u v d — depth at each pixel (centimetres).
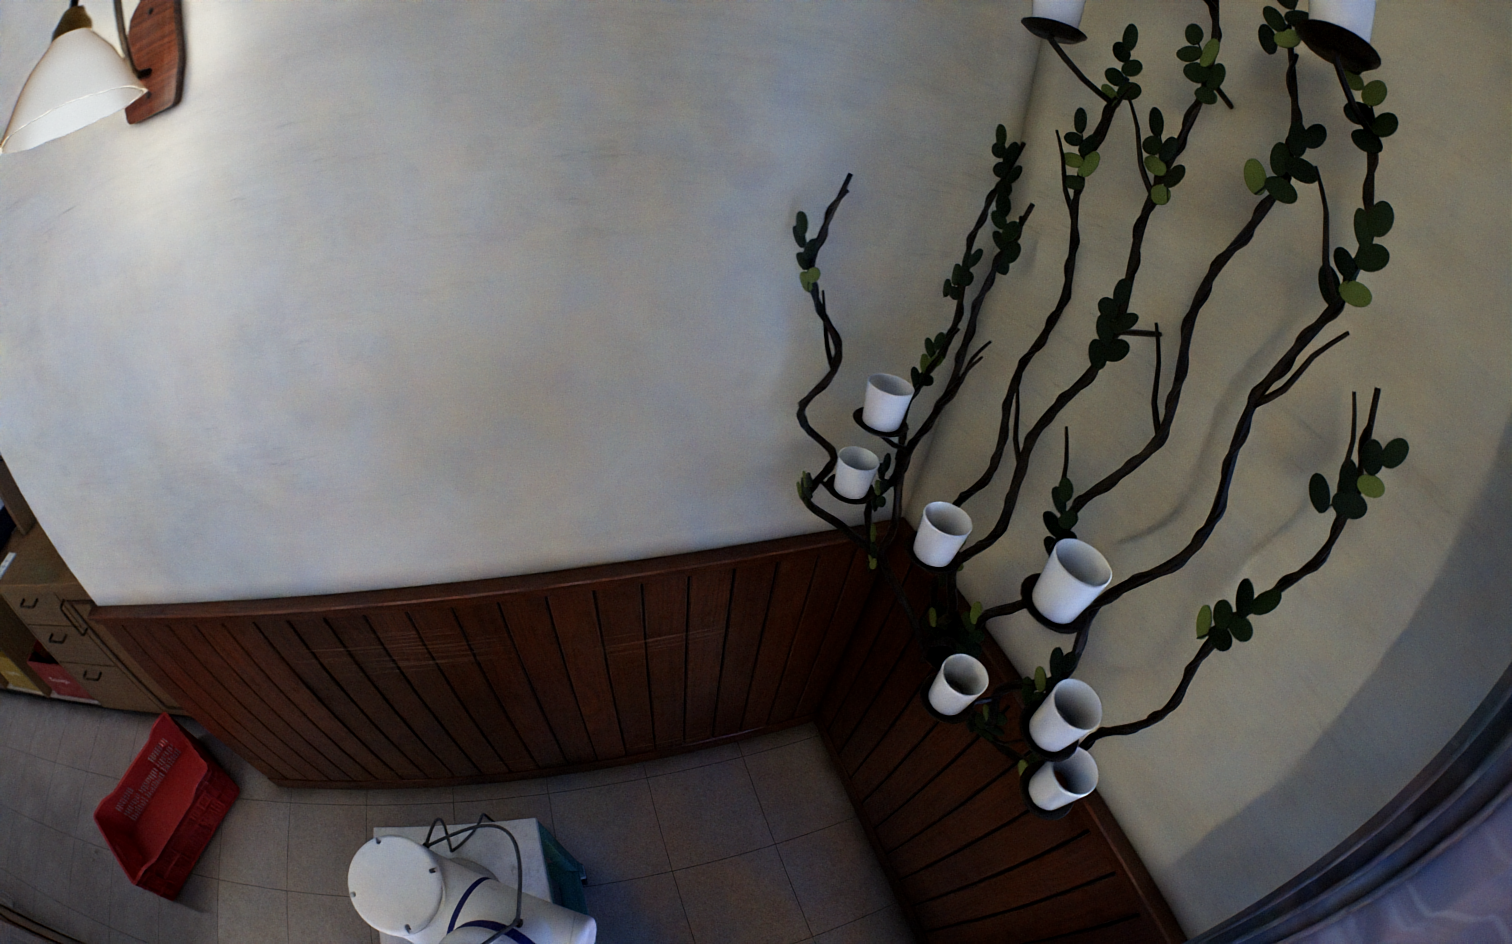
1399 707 21.2
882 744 128.5
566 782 142.8
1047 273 69.0
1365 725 24.9
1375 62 10.1
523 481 77.8
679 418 80.5
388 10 32.7
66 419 34.3
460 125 45.0
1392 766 19.8
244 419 53.1
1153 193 39.1
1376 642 25.8
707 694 135.4
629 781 147.0
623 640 108.2
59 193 18.5
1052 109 59.1
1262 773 36.9
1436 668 17.7
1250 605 32.8
